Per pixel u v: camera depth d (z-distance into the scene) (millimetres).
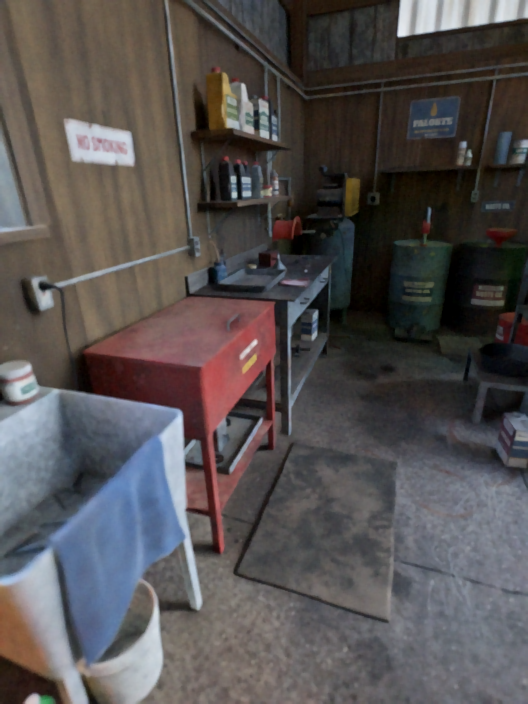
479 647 1281
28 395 1170
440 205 4018
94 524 767
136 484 907
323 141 4144
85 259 1472
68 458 1306
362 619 1376
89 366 1435
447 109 3684
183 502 1181
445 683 1192
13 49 1131
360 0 3700
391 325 4173
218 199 2455
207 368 1306
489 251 3519
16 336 1235
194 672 1241
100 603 788
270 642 1316
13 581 632
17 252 1209
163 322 1695
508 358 2640
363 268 4528
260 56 2850
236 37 2457
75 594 737
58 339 1392
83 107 1390
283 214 3789
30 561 1015
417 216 4128
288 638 1326
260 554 1623
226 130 1993
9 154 1152
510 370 2378
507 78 3459
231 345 1480
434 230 4127
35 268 1274
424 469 2084
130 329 1623
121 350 1410
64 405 1255
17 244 1206
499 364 2403
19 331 1243
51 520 1140
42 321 1321
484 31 3526
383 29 3758
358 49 3884
